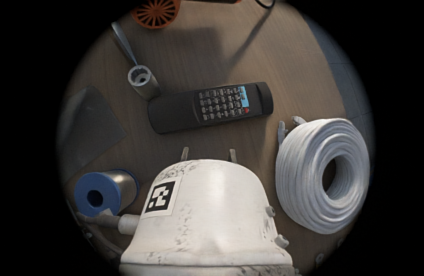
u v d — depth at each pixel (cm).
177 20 21.4
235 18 22.7
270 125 22.0
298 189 15.8
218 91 19.5
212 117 18.9
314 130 16.5
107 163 18.7
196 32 21.6
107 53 19.6
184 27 21.4
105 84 19.3
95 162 18.4
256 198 7.0
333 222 16.2
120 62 19.8
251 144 21.4
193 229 5.1
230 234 5.1
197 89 19.2
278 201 21.3
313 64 24.0
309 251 21.5
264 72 22.5
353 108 120.9
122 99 19.5
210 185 6.7
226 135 21.0
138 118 19.6
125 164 19.0
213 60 21.6
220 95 19.7
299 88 23.2
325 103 23.7
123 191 14.9
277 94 22.5
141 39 20.4
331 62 121.5
